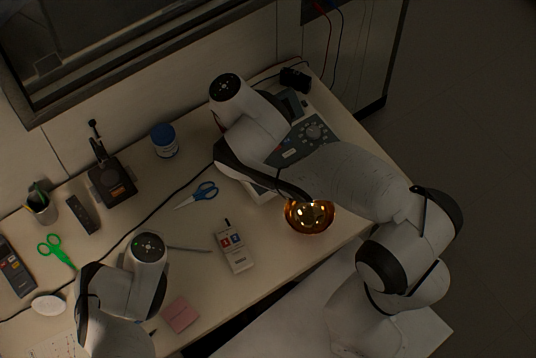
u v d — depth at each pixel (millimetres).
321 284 1758
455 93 2885
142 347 1022
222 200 1809
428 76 2931
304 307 1727
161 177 1846
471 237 2540
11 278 1668
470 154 2728
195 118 1943
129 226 1772
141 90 1757
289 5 1860
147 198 1813
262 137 1263
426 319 1705
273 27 1899
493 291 2427
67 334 1620
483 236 2541
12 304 1659
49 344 1606
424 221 1065
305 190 1151
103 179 1804
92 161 1871
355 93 2583
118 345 999
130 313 1253
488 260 2491
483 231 2552
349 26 2152
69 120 1666
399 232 1062
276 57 2042
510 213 2589
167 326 1634
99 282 1231
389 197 1047
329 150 1130
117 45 1661
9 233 1762
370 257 1050
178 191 1822
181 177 1845
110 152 1892
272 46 1975
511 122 2807
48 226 1772
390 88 2898
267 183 1200
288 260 1721
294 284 2371
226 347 1675
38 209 1785
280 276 1699
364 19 2174
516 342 2325
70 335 1619
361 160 1089
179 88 1857
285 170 1175
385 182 1051
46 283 1690
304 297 1741
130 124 1847
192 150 1888
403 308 1196
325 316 1363
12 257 1692
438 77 2929
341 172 1091
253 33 1864
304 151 1822
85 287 1198
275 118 1267
